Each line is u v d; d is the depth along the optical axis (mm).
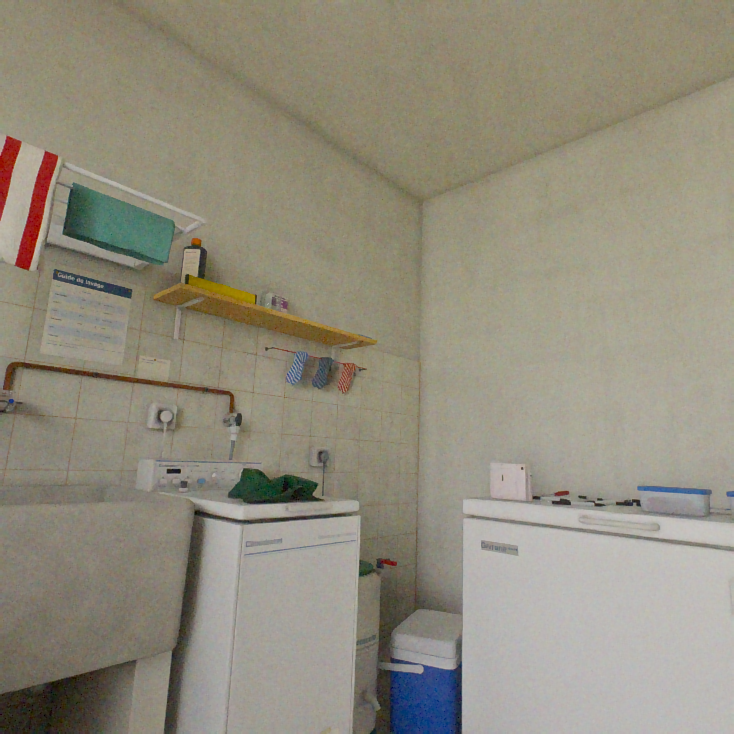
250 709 1085
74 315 1488
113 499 1409
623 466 1954
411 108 2159
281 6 1691
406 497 2538
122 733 1048
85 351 1500
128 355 1594
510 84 2000
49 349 1430
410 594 2483
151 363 1644
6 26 1441
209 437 1771
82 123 1570
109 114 1635
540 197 2404
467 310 2588
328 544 1296
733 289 1799
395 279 2669
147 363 1635
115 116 1649
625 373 2006
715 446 1759
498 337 2435
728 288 1811
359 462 2314
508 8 1665
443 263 2751
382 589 2340
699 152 1952
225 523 1151
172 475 1510
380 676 2248
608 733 1261
